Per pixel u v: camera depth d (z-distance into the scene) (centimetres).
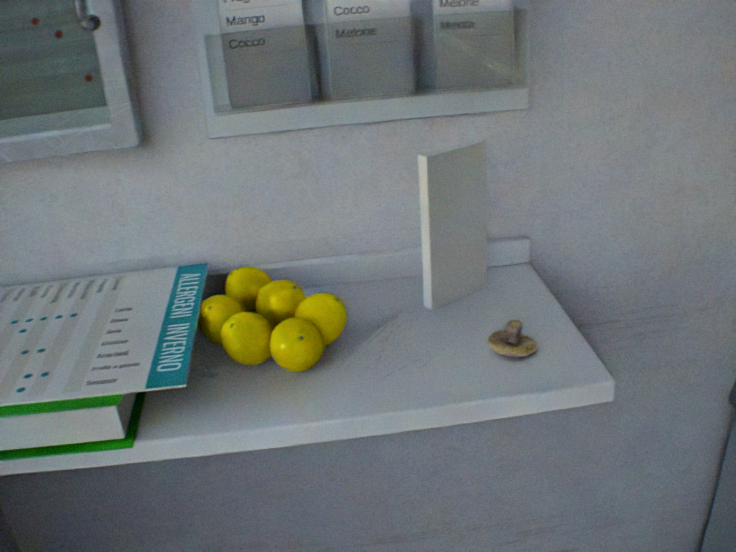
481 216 95.2
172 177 95.7
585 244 108.3
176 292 91.3
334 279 103.3
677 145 103.0
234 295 93.4
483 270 98.9
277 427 75.3
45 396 71.5
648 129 101.3
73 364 76.9
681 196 106.8
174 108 91.7
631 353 118.5
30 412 69.6
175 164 94.9
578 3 92.2
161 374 74.3
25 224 95.6
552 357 83.5
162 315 86.0
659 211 107.4
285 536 126.5
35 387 73.1
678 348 119.5
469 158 90.4
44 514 118.0
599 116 99.6
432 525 129.9
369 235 103.1
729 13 95.0
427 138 97.9
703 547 140.6
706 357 121.3
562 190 103.9
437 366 83.5
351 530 127.8
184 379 73.2
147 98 90.6
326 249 103.2
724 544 132.0
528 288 99.3
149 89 90.2
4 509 116.6
